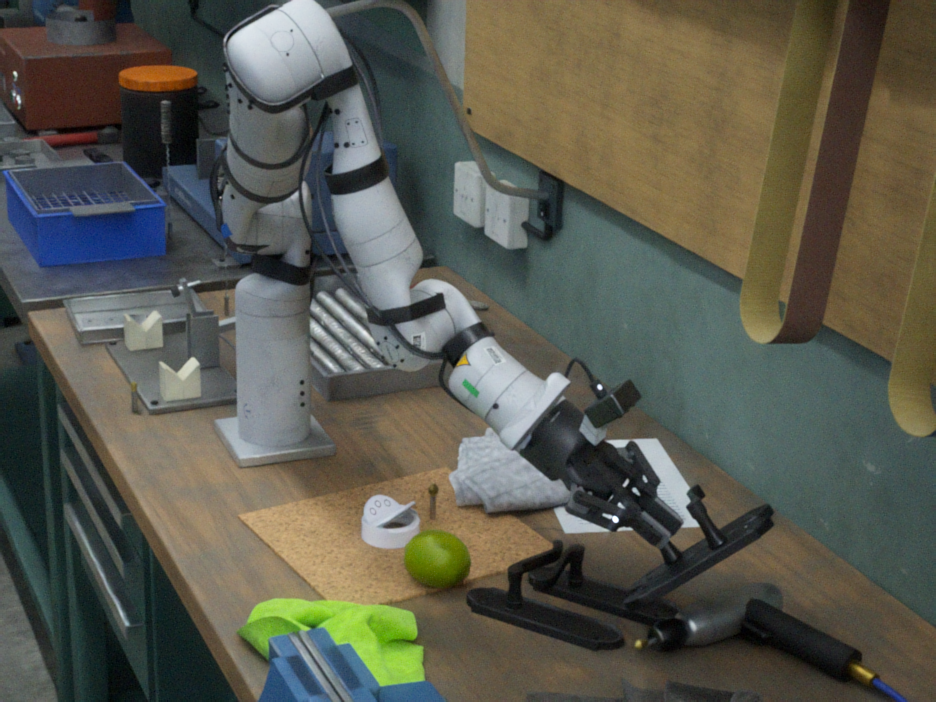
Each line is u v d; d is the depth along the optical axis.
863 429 1.857
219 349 2.371
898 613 1.799
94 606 2.723
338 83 1.647
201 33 4.114
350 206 1.696
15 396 4.028
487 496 1.967
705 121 2.040
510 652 1.702
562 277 2.486
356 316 2.582
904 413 1.617
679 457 2.158
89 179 3.057
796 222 1.892
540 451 1.717
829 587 1.848
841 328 1.839
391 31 2.813
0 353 4.723
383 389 2.324
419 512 1.980
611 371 2.380
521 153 2.516
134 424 2.205
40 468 3.659
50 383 2.735
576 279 2.445
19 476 3.619
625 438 2.209
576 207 2.418
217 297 2.680
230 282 2.772
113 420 2.215
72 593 2.707
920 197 1.691
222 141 2.845
